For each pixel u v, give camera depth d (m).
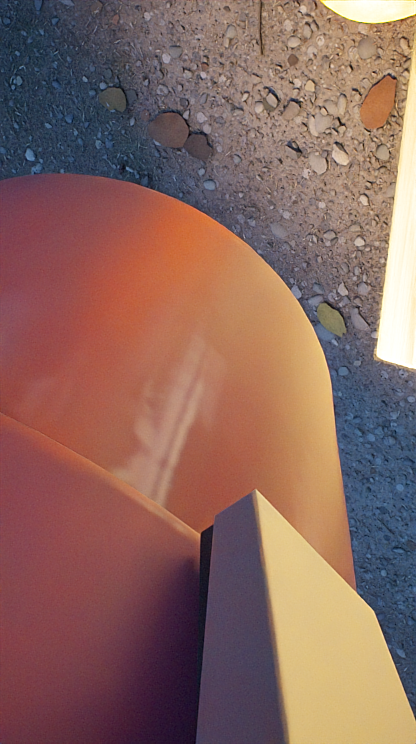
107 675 0.065
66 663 0.064
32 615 0.065
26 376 0.095
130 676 0.066
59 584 0.068
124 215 0.146
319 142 1.399
